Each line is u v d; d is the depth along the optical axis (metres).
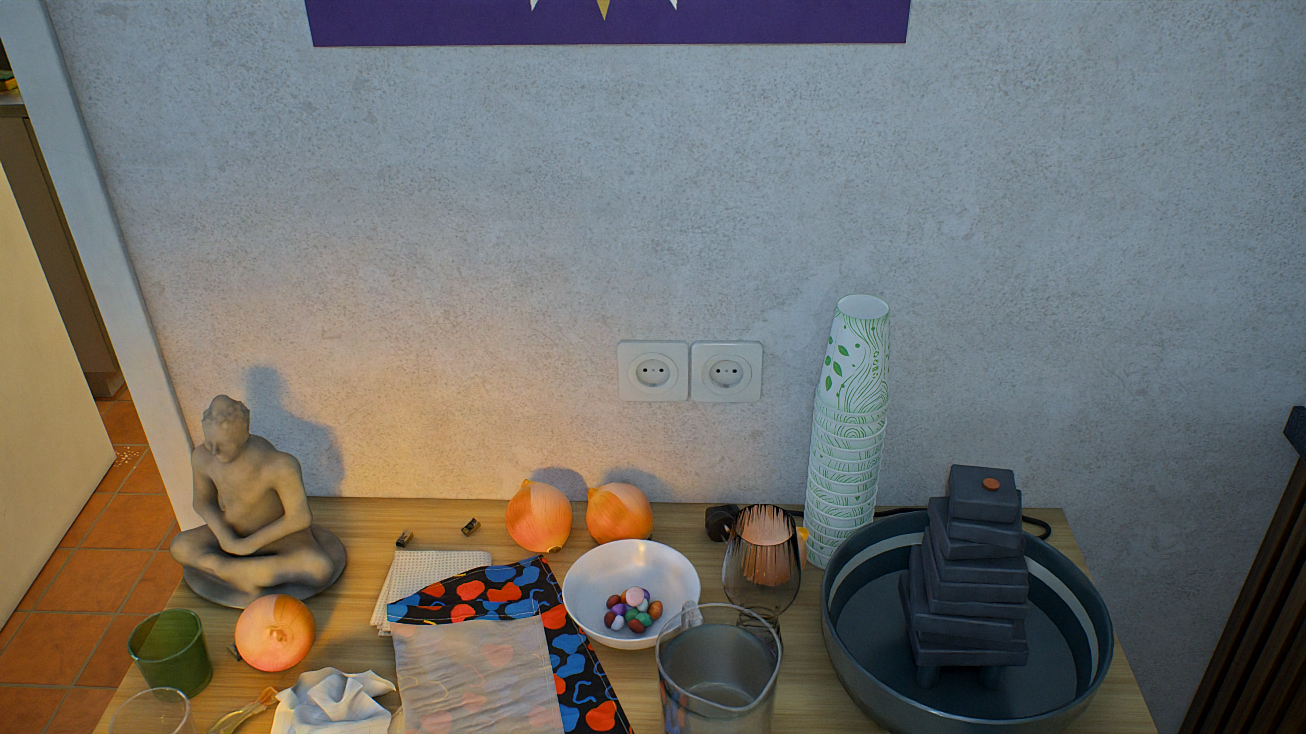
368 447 1.262
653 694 1.039
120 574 2.395
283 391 1.219
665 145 1.024
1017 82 0.971
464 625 1.102
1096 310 1.107
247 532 1.153
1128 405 1.176
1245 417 1.178
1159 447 1.207
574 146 1.028
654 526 1.248
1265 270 1.071
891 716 0.950
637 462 1.256
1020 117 0.991
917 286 1.101
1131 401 1.172
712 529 1.207
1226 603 1.348
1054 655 1.058
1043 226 1.054
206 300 1.151
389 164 1.048
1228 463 1.216
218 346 1.186
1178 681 1.438
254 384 1.215
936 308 1.115
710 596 1.150
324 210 1.081
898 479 1.252
